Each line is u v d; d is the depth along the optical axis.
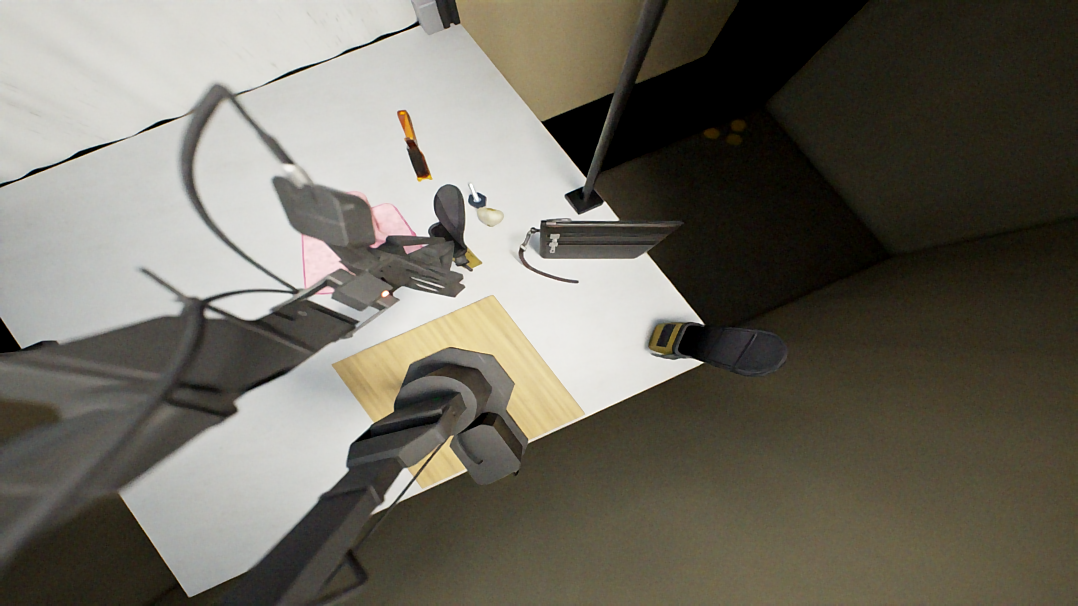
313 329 0.152
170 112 0.388
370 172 0.395
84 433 0.068
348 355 0.378
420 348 0.368
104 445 0.062
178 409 0.086
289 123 0.398
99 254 0.382
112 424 0.072
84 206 0.386
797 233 1.183
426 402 0.271
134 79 0.344
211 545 0.359
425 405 0.256
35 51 0.297
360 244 0.154
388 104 0.402
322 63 0.404
